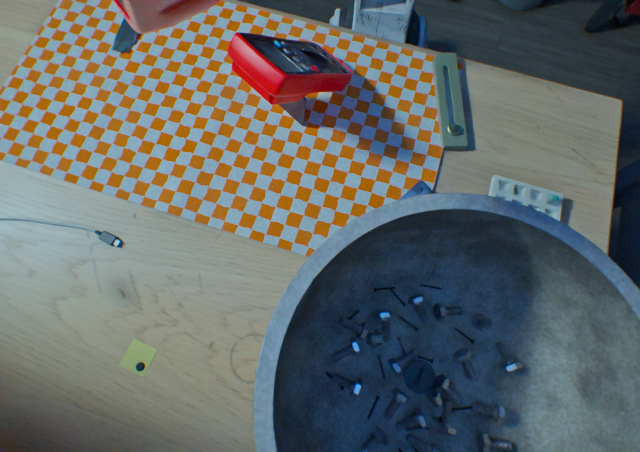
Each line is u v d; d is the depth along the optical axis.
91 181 0.508
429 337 0.436
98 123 0.532
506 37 1.557
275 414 0.319
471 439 0.407
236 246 0.486
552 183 0.511
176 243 0.487
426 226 0.386
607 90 1.486
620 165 1.394
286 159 0.517
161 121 0.534
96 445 0.421
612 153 0.524
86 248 0.485
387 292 0.450
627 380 0.315
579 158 0.522
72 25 0.582
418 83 0.552
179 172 0.511
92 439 0.423
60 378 0.441
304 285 0.292
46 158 0.518
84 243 0.487
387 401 0.418
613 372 0.333
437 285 0.451
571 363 0.386
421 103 0.543
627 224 0.584
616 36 1.561
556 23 1.579
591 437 0.351
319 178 0.509
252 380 0.440
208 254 0.483
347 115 0.536
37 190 0.507
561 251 0.316
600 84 1.494
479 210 0.308
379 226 0.310
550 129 0.534
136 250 0.484
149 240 0.488
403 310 0.445
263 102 0.543
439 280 0.451
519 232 0.332
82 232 0.491
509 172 0.515
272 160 0.517
